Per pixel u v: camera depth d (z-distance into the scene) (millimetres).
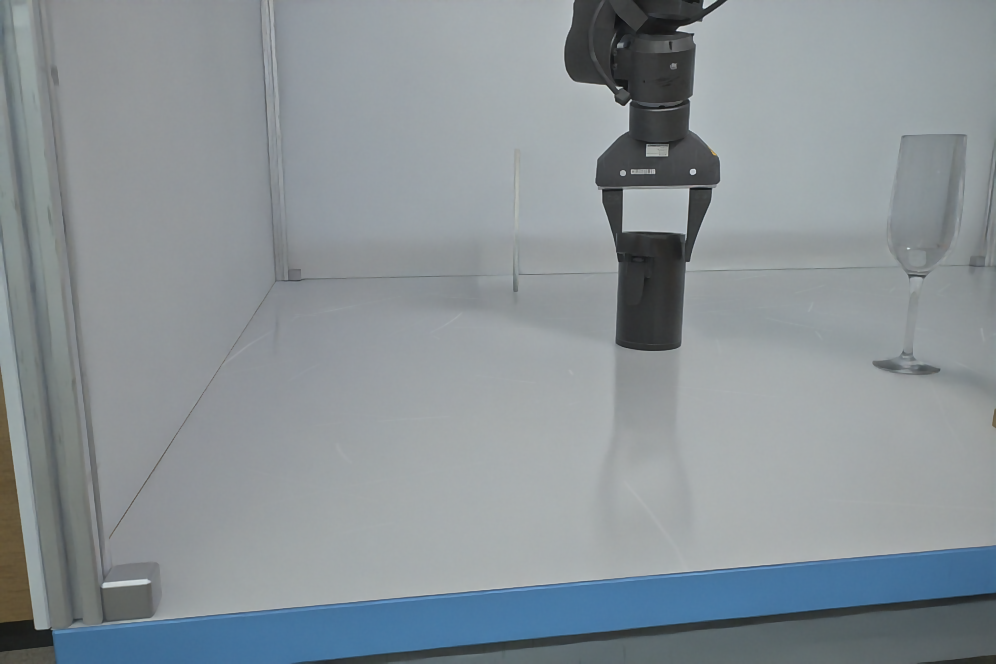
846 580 390
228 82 851
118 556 386
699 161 733
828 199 1438
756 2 1338
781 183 1415
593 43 713
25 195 293
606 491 464
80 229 376
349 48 1241
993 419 579
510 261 1359
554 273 1377
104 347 406
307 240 1292
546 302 1094
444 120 1289
